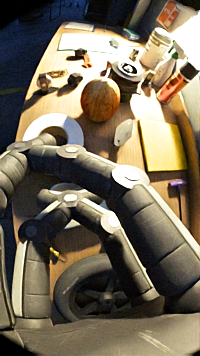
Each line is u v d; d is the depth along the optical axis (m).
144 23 0.504
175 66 0.412
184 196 0.418
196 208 0.388
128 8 1.213
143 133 0.377
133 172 0.053
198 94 0.346
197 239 0.369
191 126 0.398
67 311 0.212
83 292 0.252
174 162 0.401
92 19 1.528
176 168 0.400
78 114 0.340
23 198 0.272
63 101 0.330
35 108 0.302
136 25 0.574
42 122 0.257
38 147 0.058
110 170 0.052
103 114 0.285
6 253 0.800
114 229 0.070
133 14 0.464
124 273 0.053
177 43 0.254
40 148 0.057
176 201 0.404
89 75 0.368
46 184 0.294
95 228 0.074
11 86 0.954
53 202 0.078
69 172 0.057
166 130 0.410
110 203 0.055
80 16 1.453
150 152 0.375
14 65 0.967
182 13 0.207
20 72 0.994
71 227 0.273
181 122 0.433
